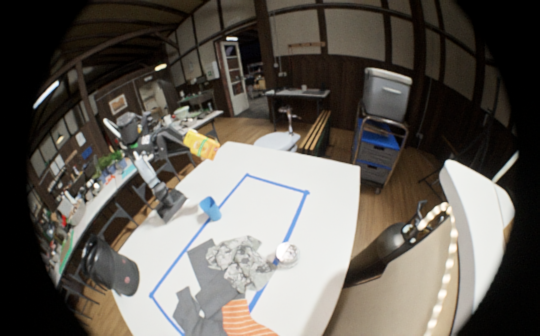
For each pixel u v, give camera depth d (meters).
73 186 0.837
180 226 0.523
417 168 1.457
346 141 2.207
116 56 2.088
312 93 1.919
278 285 0.335
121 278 0.201
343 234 0.435
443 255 0.095
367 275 0.505
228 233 0.495
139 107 3.261
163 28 1.968
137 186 1.915
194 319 0.213
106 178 0.929
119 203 1.577
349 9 1.058
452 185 0.100
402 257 0.250
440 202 0.915
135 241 0.433
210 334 0.186
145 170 0.480
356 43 1.440
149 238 0.460
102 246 0.192
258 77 6.765
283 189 0.643
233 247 0.422
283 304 0.285
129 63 2.749
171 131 0.343
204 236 0.486
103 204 0.599
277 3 1.435
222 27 2.122
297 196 0.602
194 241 0.467
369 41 1.297
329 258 0.379
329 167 0.719
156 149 0.301
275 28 1.837
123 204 1.557
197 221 0.543
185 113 2.045
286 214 0.540
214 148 0.391
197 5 1.727
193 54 2.925
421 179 1.201
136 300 0.206
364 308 0.275
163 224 0.528
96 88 2.186
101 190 0.729
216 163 0.869
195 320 0.211
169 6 1.339
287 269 0.374
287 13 1.540
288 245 0.368
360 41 1.380
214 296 0.293
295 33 1.781
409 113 1.502
